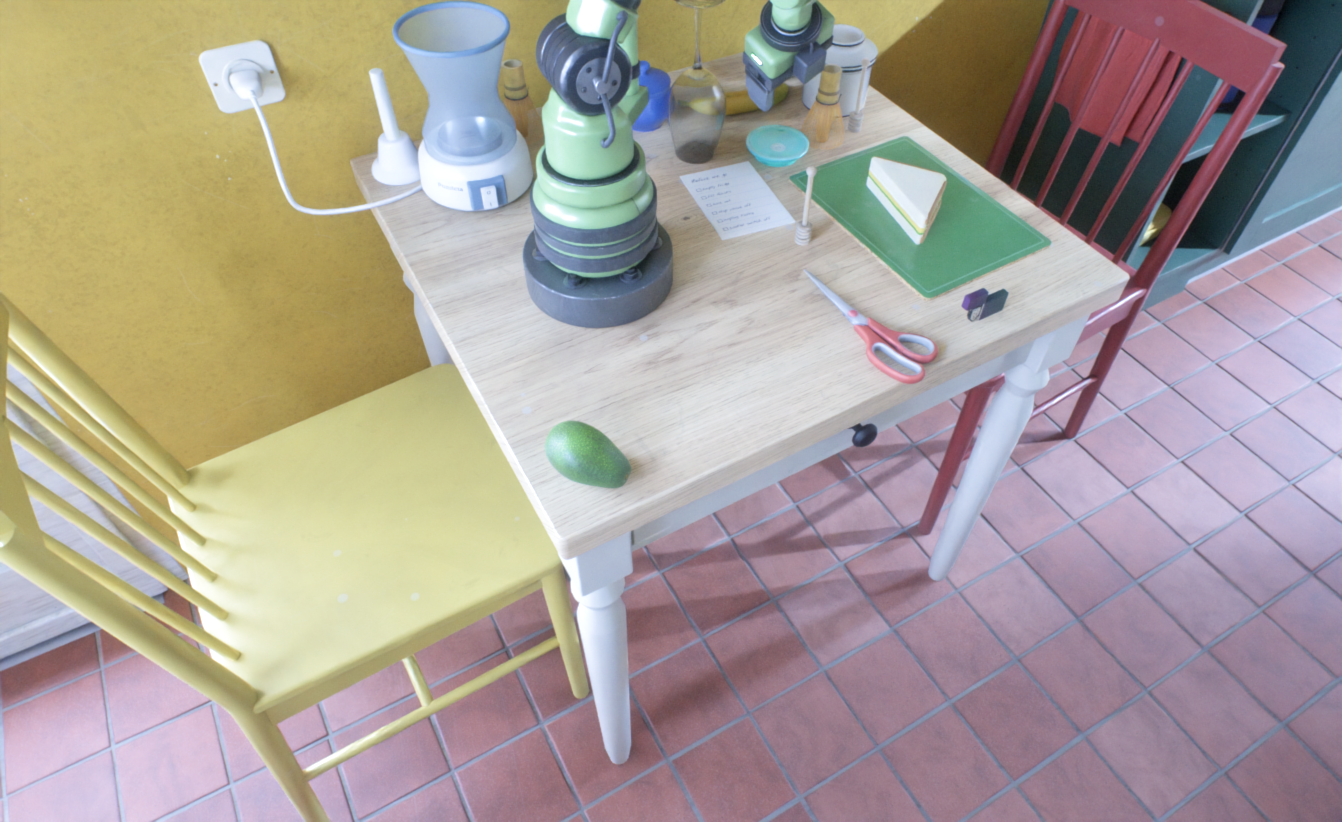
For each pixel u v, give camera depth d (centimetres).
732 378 95.8
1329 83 176.1
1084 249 112.1
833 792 139.3
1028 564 168.3
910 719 147.4
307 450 126.2
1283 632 159.6
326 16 110.4
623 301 98.3
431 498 121.0
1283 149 189.0
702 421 91.6
